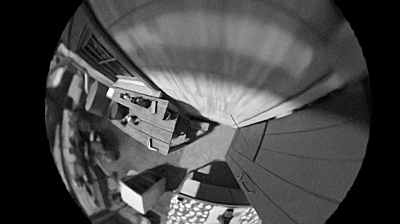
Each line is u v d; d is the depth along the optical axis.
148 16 0.140
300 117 0.323
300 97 0.269
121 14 0.096
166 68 0.404
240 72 0.308
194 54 0.279
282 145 0.387
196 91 0.580
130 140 1.679
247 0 0.088
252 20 0.131
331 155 0.080
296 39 0.114
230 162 1.110
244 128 1.247
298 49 0.133
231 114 0.931
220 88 0.473
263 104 0.499
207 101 0.727
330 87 0.126
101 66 0.515
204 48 0.247
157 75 0.487
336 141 0.079
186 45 0.246
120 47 0.258
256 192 0.350
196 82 0.475
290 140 0.340
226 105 0.705
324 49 0.074
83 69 0.421
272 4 0.073
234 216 0.587
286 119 0.443
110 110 0.884
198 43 0.232
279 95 0.364
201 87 0.514
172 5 0.119
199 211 0.646
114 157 1.429
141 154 1.593
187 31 0.196
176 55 0.297
